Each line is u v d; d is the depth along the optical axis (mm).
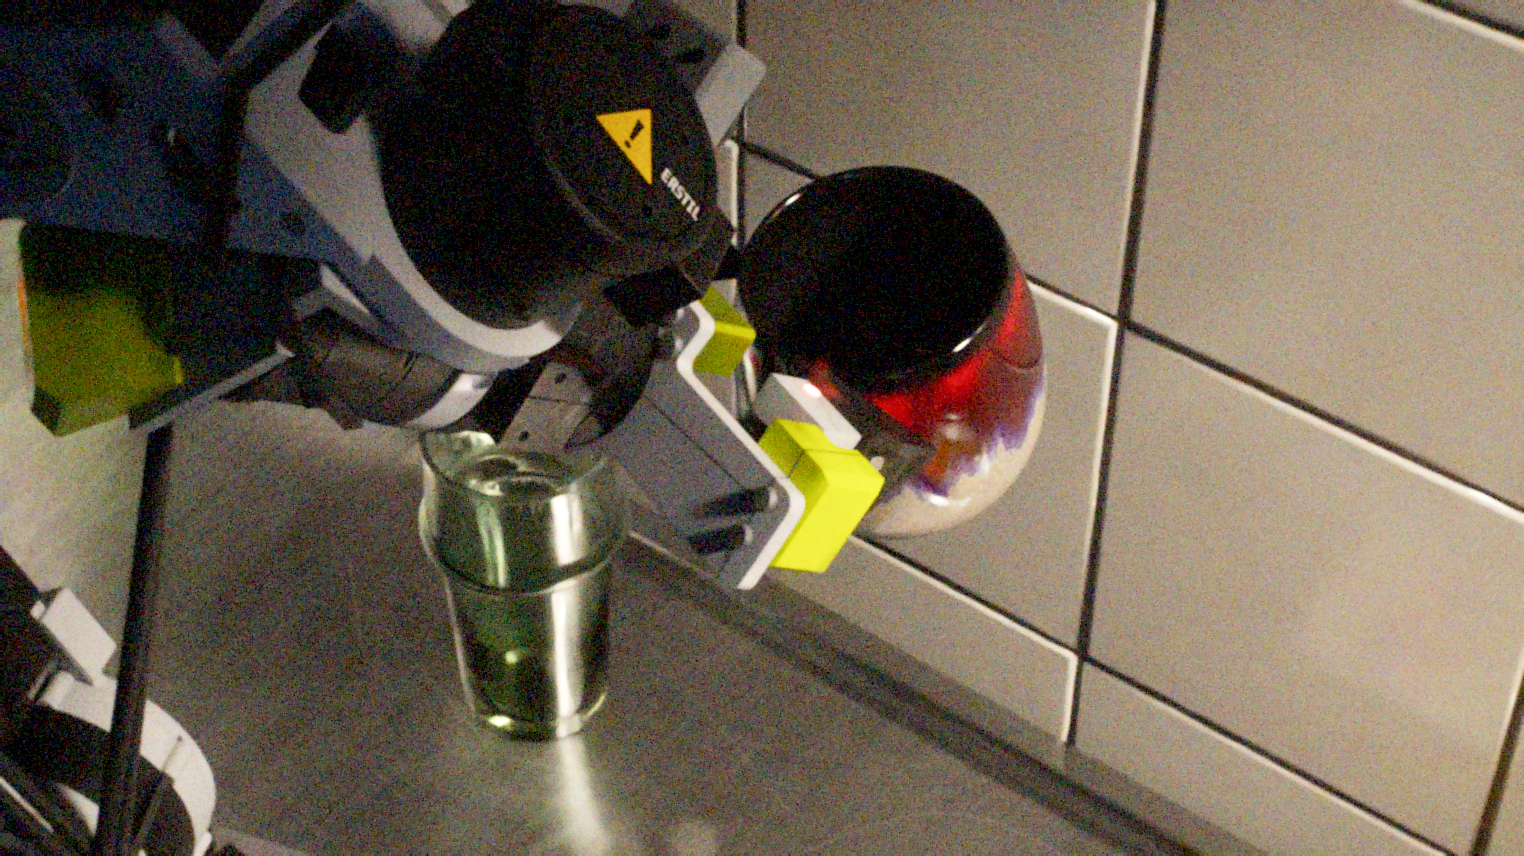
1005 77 855
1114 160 845
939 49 866
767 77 923
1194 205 834
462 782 1002
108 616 1021
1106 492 928
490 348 587
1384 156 779
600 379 642
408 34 601
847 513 651
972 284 796
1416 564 856
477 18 566
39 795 736
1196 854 966
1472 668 865
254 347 586
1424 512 842
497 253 568
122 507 1001
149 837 777
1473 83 747
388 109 588
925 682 1025
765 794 999
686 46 649
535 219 559
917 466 719
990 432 745
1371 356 822
